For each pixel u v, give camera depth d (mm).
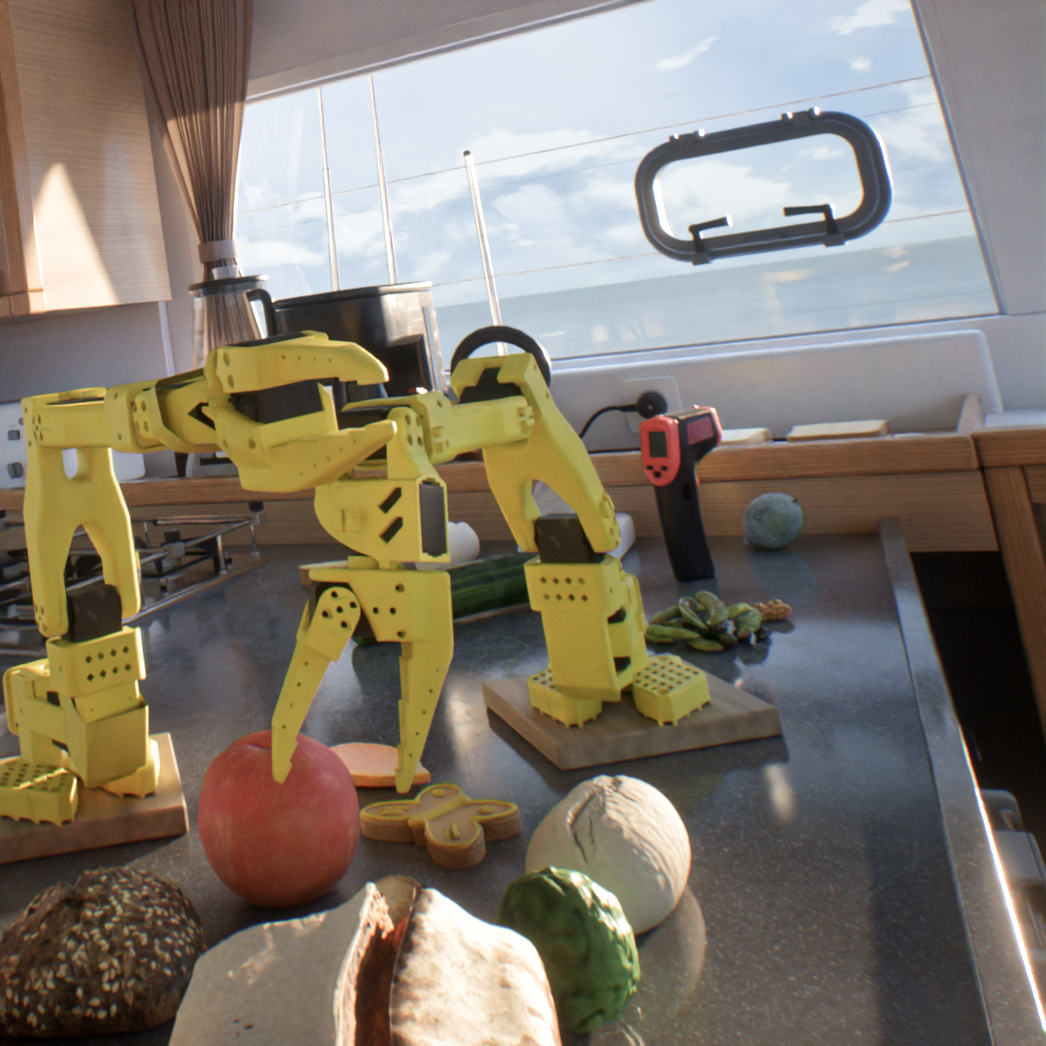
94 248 2076
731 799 666
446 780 747
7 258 1936
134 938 533
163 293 2216
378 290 1706
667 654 884
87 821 717
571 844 553
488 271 2929
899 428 1568
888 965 493
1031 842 765
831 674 843
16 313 1918
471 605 1103
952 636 1557
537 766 750
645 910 535
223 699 975
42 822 724
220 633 1193
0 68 1966
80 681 712
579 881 490
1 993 526
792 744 731
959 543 1204
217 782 618
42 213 1983
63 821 721
